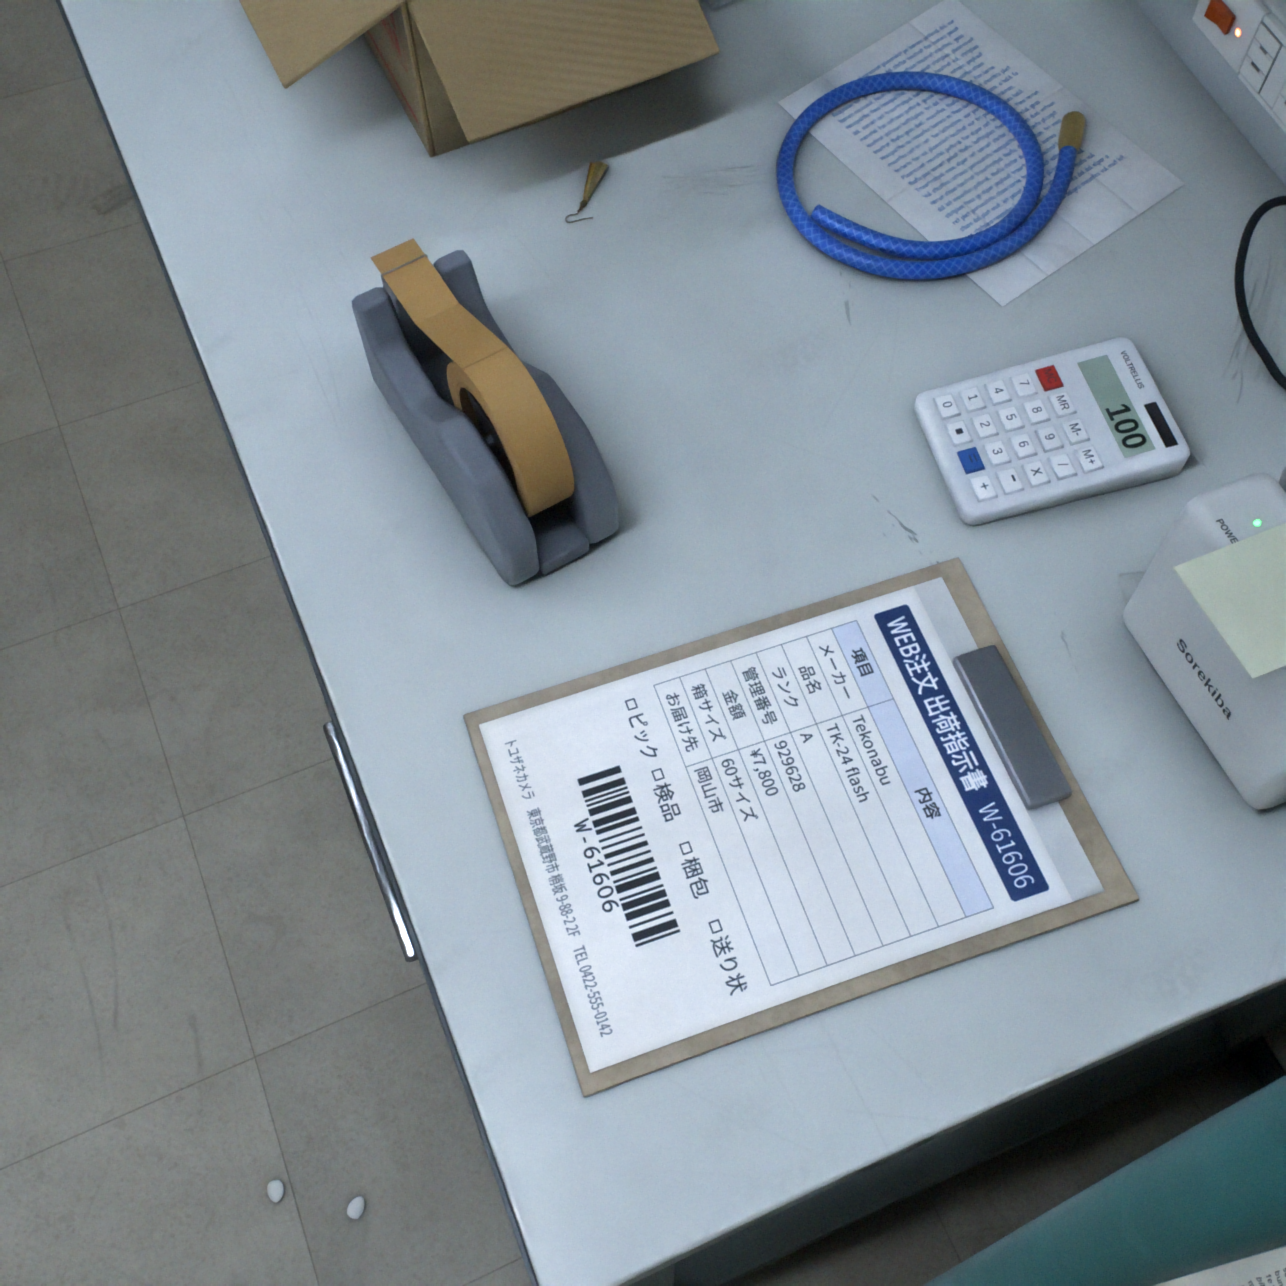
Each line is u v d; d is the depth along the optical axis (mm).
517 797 842
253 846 1737
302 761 1784
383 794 848
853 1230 1544
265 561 1911
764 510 931
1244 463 942
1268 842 830
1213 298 1001
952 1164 1452
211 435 1999
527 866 823
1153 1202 286
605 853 826
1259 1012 1415
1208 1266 296
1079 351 961
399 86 1068
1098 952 803
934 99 1085
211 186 1055
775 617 893
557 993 792
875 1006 791
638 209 1044
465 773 853
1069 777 845
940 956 799
